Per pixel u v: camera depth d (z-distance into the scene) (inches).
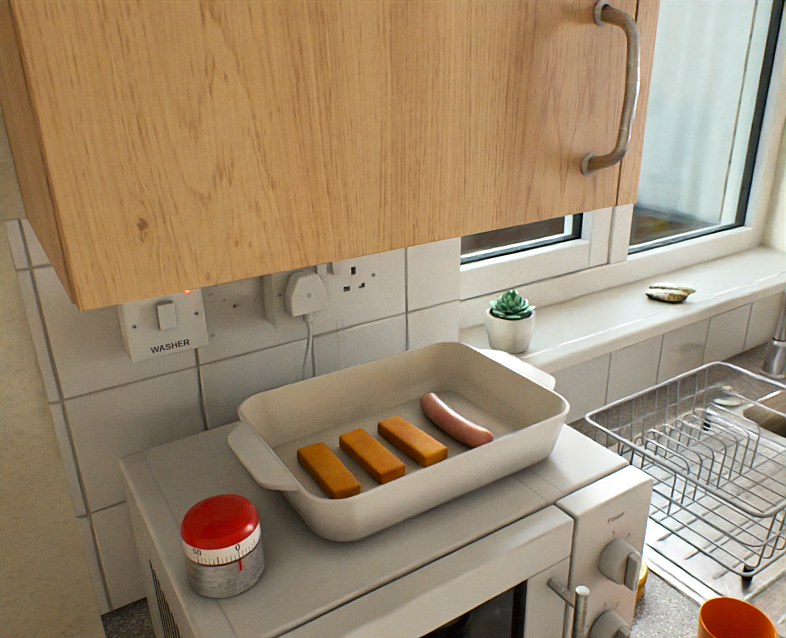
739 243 65.72
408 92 19.65
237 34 16.57
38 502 30.33
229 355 32.95
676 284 57.72
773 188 65.75
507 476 26.60
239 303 32.38
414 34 19.17
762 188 64.88
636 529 26.90
